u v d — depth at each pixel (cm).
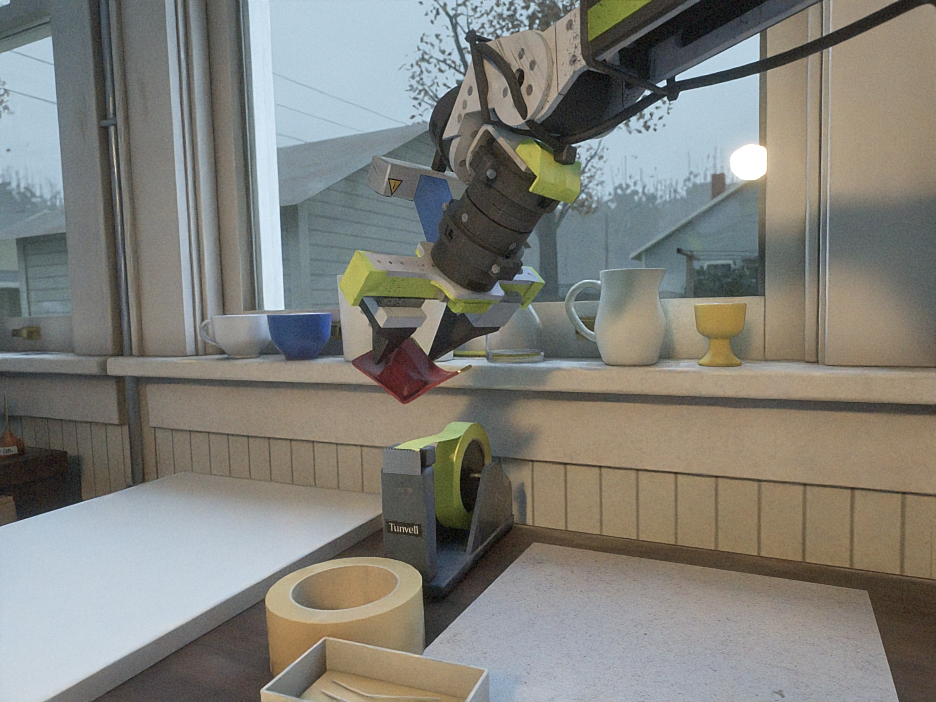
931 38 56.4
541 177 41.1
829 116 60.3
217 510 75.5
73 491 119.1
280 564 58.9
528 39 38.1
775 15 31.6
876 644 45.6
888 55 57.8
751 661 43.9
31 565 60.4
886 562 62.7
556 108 38.4
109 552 63.1
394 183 49.3
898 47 57.5
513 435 77.2
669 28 36.5
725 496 68.8
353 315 81.2
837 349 61.4
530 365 71.0
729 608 51.5
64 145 109.3
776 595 53.5
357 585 50.6
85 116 106.3
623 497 73.7
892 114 58.0
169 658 46.8
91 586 55.3
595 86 39.0
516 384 71.3
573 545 66.4
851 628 47.9
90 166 106.8
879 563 63.0
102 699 42.1
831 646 45.5
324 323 86.6
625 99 39.8
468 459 66.5
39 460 106.4
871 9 58.1
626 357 66.4
